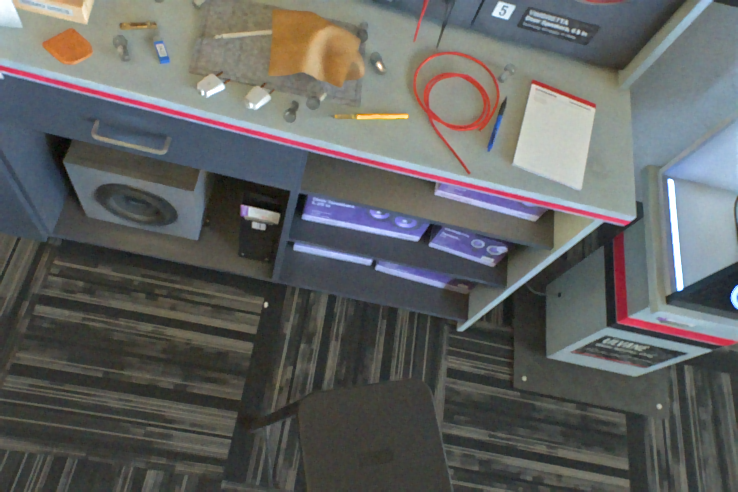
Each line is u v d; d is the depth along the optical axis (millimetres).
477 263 1656
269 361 1814
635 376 2059
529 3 1170
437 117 1149
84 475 1599
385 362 1892
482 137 1168
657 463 1960
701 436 2031
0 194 1492
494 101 1209
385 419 1166
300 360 1836
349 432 1142
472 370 1945
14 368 1662
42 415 1632
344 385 1835
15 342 1688
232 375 1775
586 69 1299
